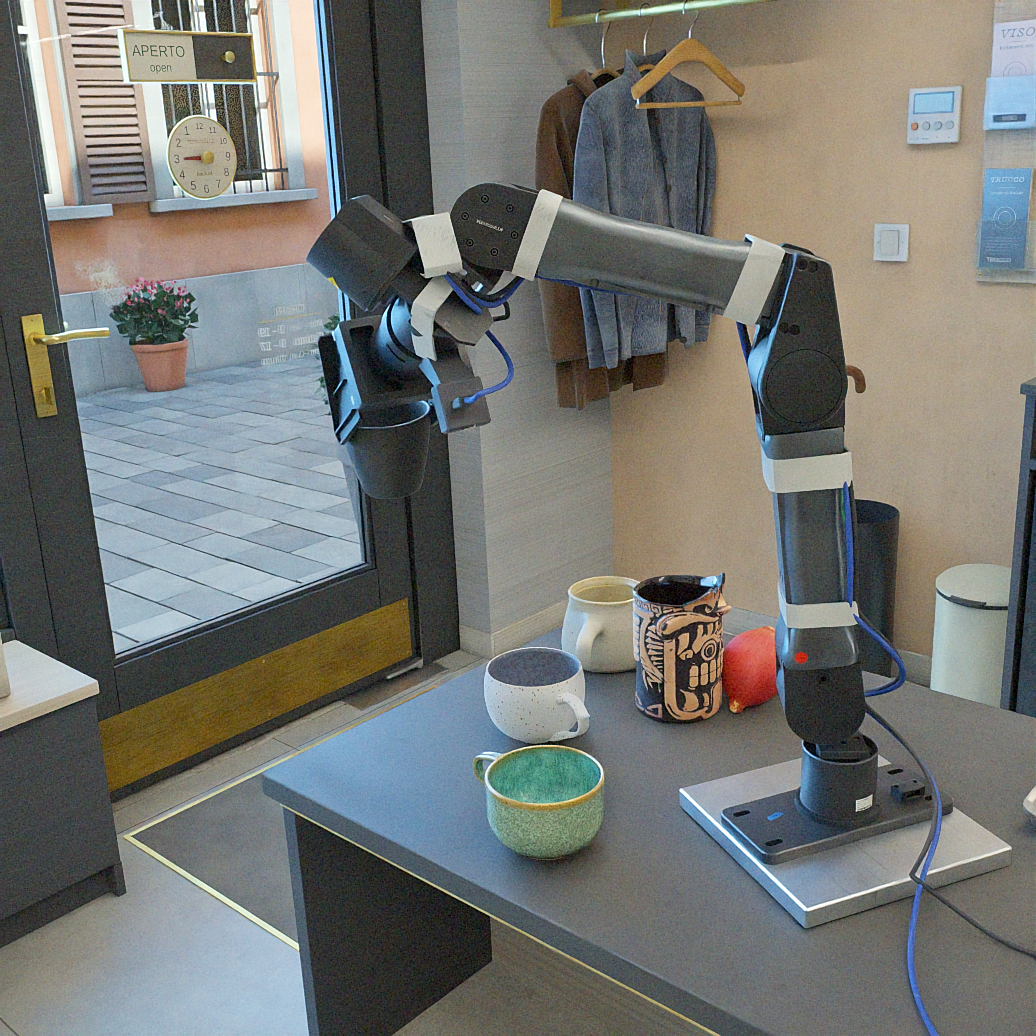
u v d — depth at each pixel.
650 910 0.929
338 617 3.060
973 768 1.111
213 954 2.160
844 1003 0.822
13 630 2.402
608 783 1.113
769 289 0.856
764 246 0.851
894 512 2.920
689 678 1.201
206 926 2.238
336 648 3.072
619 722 1.227
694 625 1.186
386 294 0.887
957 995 0.824
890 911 0.915
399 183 2.948
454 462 3.232
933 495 2.926
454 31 2.856
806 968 0.857
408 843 1.032
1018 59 2.520
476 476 3.189
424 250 0.857
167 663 2.702
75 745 2.211
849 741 0.977
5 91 2.226
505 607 3.333
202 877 2.383
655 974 0.859
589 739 1.196
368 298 0.883
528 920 0.939
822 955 0.870
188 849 2.481
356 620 3.107
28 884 2.188
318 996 1.227
